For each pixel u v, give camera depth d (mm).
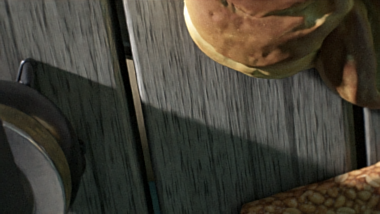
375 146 443
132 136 446
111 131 441
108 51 424
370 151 444
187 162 447
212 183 452
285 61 377
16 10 416
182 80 429
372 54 376
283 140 442
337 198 439
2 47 423
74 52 424
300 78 428
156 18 417
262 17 366
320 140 442
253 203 449
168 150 444
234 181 451
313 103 434
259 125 439
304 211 442
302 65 389
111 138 442
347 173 445
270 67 383
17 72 428
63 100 434
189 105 435
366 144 444
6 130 331
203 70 427
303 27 367
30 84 382
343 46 374
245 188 453
